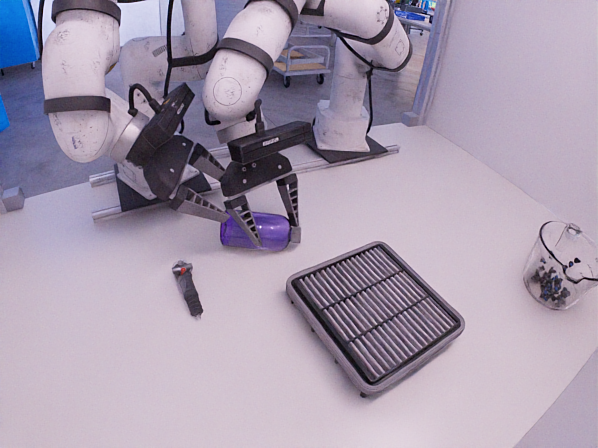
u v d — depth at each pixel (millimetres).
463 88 926
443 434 371
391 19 530
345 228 664
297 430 374
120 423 352
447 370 444
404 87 3961
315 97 3372
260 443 358
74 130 360
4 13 3449
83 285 503
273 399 402
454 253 632
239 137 502
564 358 452
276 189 744
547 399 400
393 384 427
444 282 573
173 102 424
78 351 415
